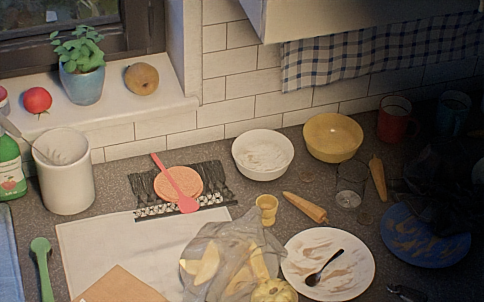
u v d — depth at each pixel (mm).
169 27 2029
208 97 2020
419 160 2000
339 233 1900
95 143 2009
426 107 2242
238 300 1764
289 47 1892
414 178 2019
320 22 1509
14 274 1810
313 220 1949
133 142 2044
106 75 2057
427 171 2002
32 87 1927
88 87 1919
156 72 1980
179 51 1967
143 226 1919
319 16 1499
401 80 2184
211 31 1891
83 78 1900
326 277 1830
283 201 1988
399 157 2105
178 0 1869
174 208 1960
